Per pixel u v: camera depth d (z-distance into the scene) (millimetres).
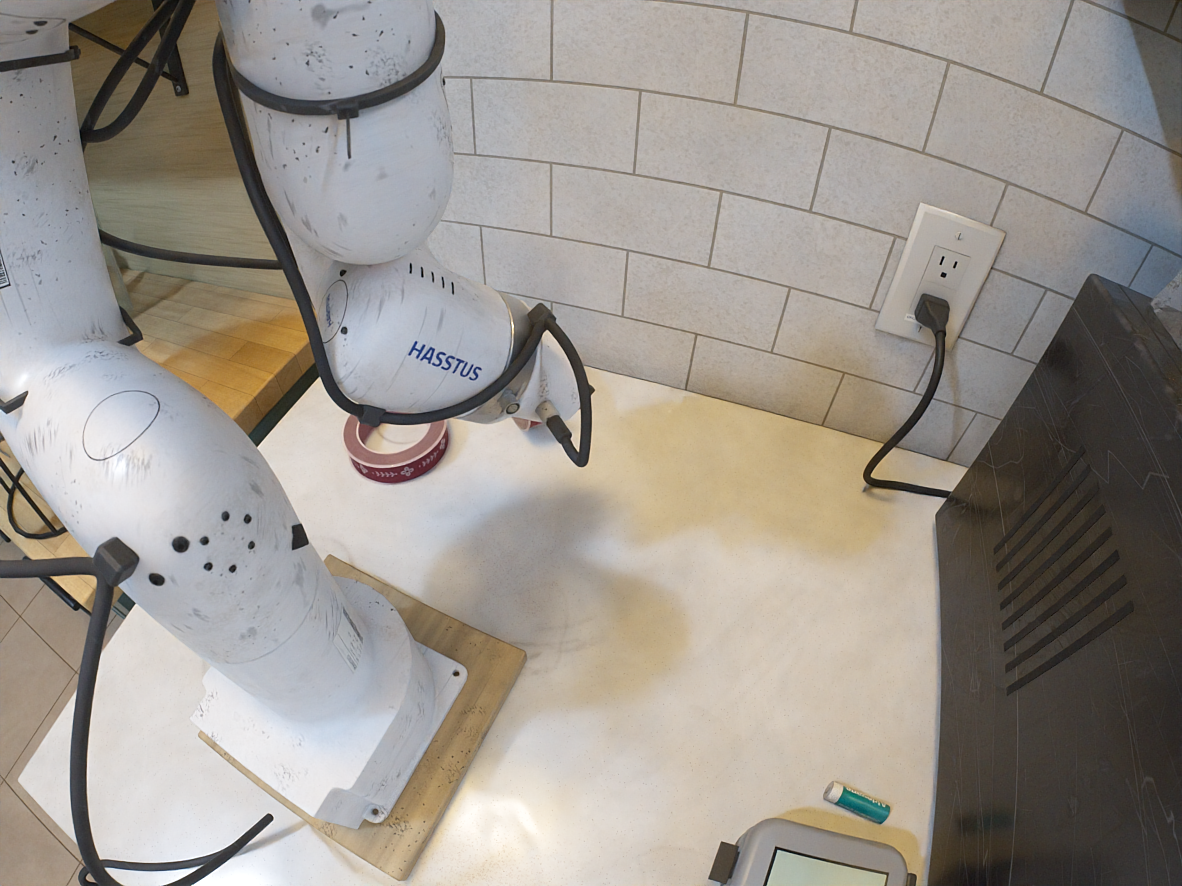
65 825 257
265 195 247
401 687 295
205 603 166
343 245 197
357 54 149
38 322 167
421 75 164
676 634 418
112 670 350
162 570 148
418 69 164
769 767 344
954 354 463
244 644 194
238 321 685
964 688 329
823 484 524
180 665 365
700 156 427
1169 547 178
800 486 522
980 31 279
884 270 438
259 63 143
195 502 151
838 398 546
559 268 551
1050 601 264
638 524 489
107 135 168
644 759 350
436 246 577
